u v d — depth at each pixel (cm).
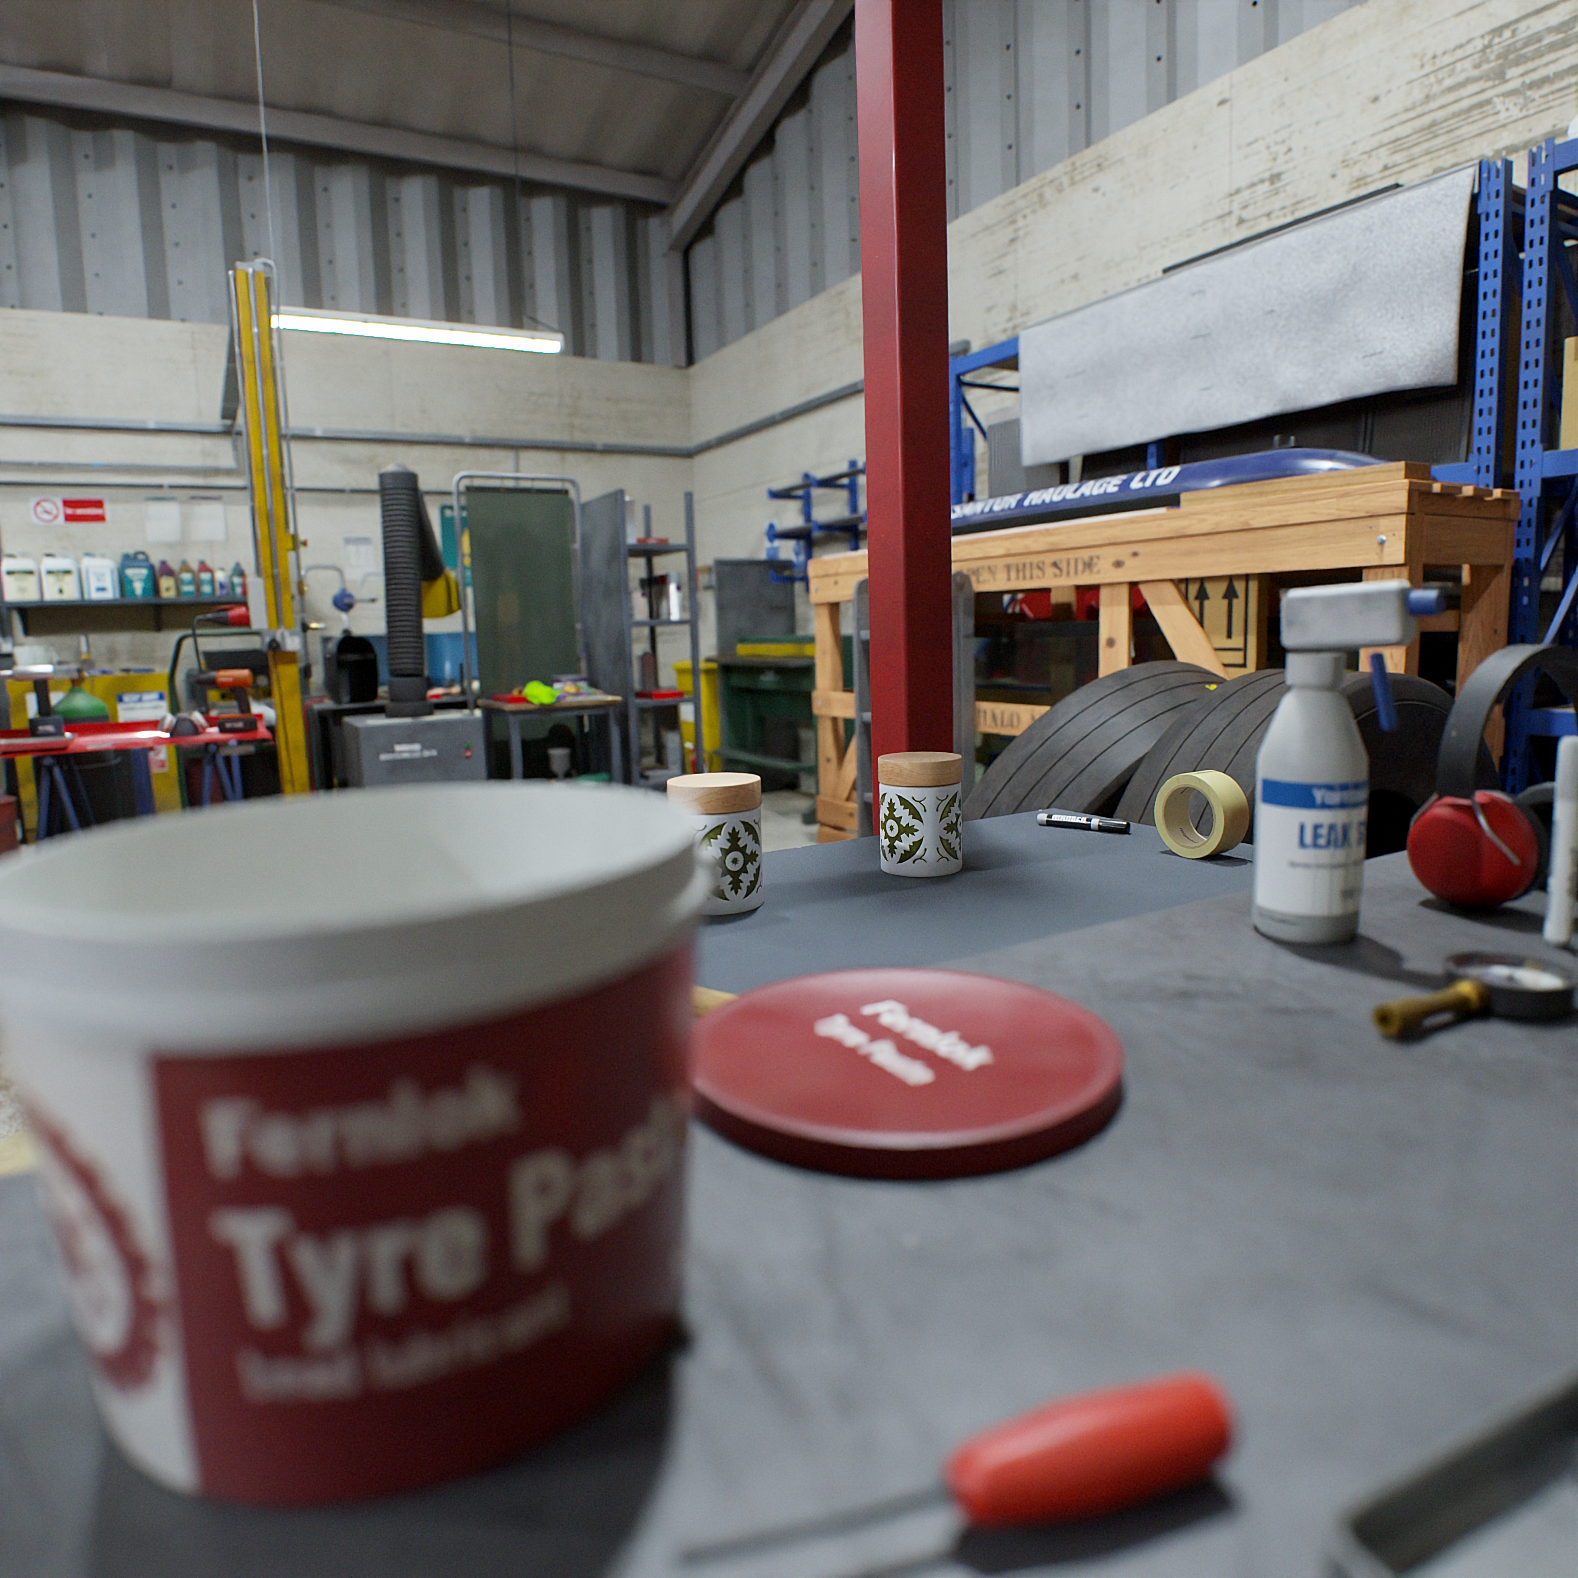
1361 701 179.2
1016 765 216.1
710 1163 43.6
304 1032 23.0
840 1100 46.0
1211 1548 24.2
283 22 580.5
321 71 625.2
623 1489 26.7
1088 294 460.9
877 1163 42.0
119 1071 23.6
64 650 634.9
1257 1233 37.1
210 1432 25.8
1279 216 377.4
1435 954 66.5
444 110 671.3
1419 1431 27.4
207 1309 24.8
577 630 790.8
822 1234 38.2
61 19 554.1
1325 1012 57.6
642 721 834.2
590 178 746.4
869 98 153.4
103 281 632.3
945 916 106.7
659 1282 31.8
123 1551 24.8
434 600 474.2
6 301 608.8
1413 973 63.2
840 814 453.6
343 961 23.3
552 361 766.3
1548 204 247.8
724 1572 24.2
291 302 679.2
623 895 27.7
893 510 159.0
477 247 739.3
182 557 661.6
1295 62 364.5
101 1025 23.0
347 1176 24.3
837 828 465.0
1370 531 238.0
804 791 719.5
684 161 761.5
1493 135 311.8
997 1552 24.4
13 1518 25.8
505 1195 26.2
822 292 651.9
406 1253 25.1
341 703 449.9
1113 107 442.8
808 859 135.2
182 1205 24.1
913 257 153.2
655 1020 29.7
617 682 447.2
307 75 624.2
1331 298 296.7
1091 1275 35.1
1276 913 70.4
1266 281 314.1
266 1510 26.1
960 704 361.9
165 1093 23.5
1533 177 249.8
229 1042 22.8
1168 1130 45.0
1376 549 237.2
